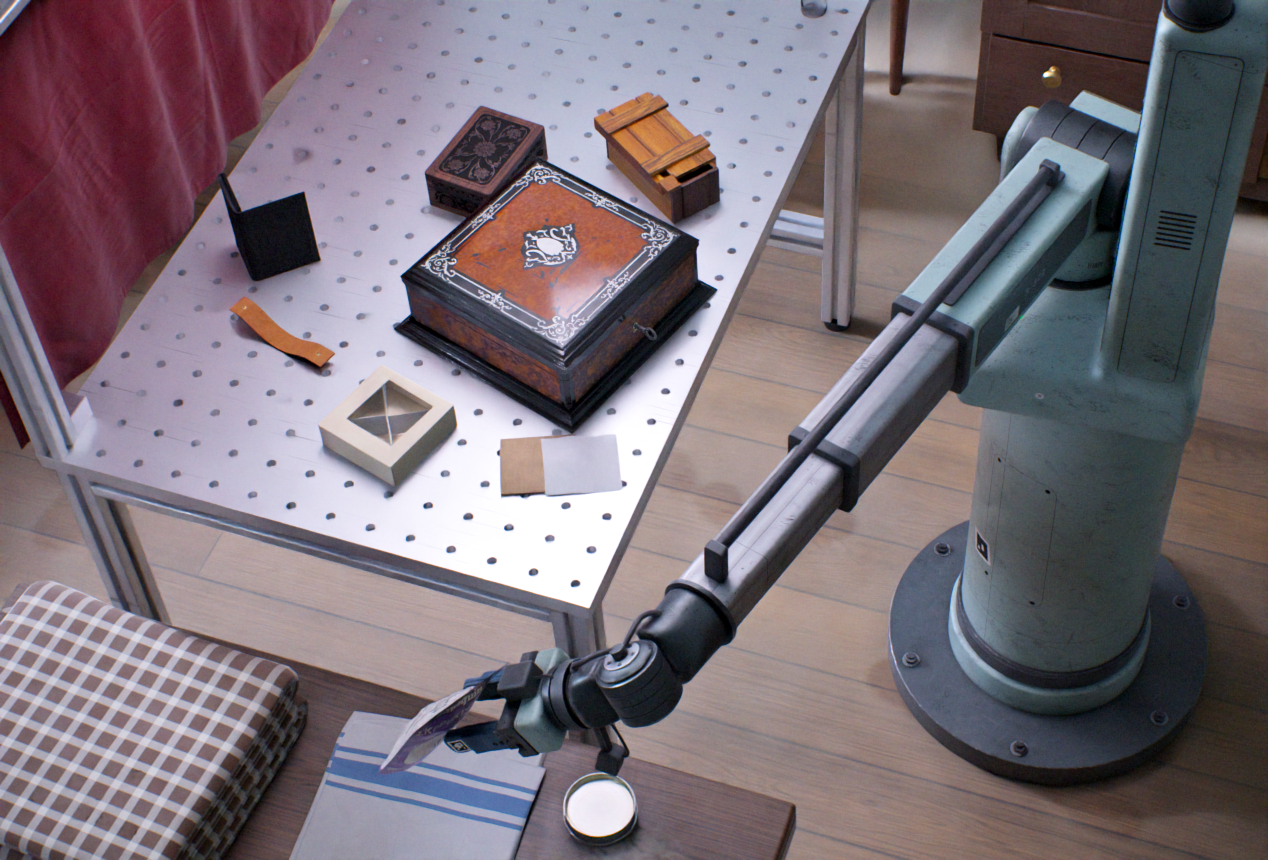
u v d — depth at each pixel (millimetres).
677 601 2028
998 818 3040
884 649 3237
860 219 3841
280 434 2623
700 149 2818
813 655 3236
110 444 2626
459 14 3136
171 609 3352
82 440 2632
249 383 2680
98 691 2452
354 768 2493
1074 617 2923
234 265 2819
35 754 2400
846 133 3306
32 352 2493
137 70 2647
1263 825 3012
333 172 2927
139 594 2852
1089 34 3542
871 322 3676
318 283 2789
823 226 3481
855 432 2157
